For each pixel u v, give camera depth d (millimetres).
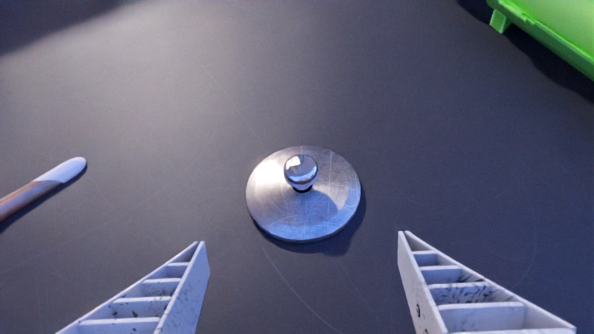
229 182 267
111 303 147
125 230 250
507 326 134
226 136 292
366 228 241
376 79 318
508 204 244
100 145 294
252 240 241
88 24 390
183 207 258
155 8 400
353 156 274
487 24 351
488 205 245
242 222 248
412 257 161
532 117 284
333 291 219
